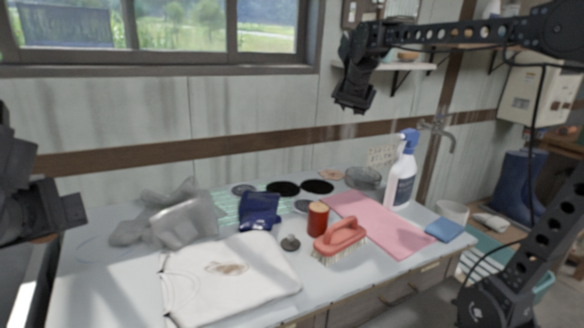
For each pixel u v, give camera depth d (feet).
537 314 5.320
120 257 2.263
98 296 1.938
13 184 0.974
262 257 2.301
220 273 2.136
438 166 5.203
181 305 1.880
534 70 4.760
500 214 5.575
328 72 3.494
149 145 2.863
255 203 2.883
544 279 4.311
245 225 2.569
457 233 2.739
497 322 1.430
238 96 3.099
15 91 2.279
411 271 2.396
